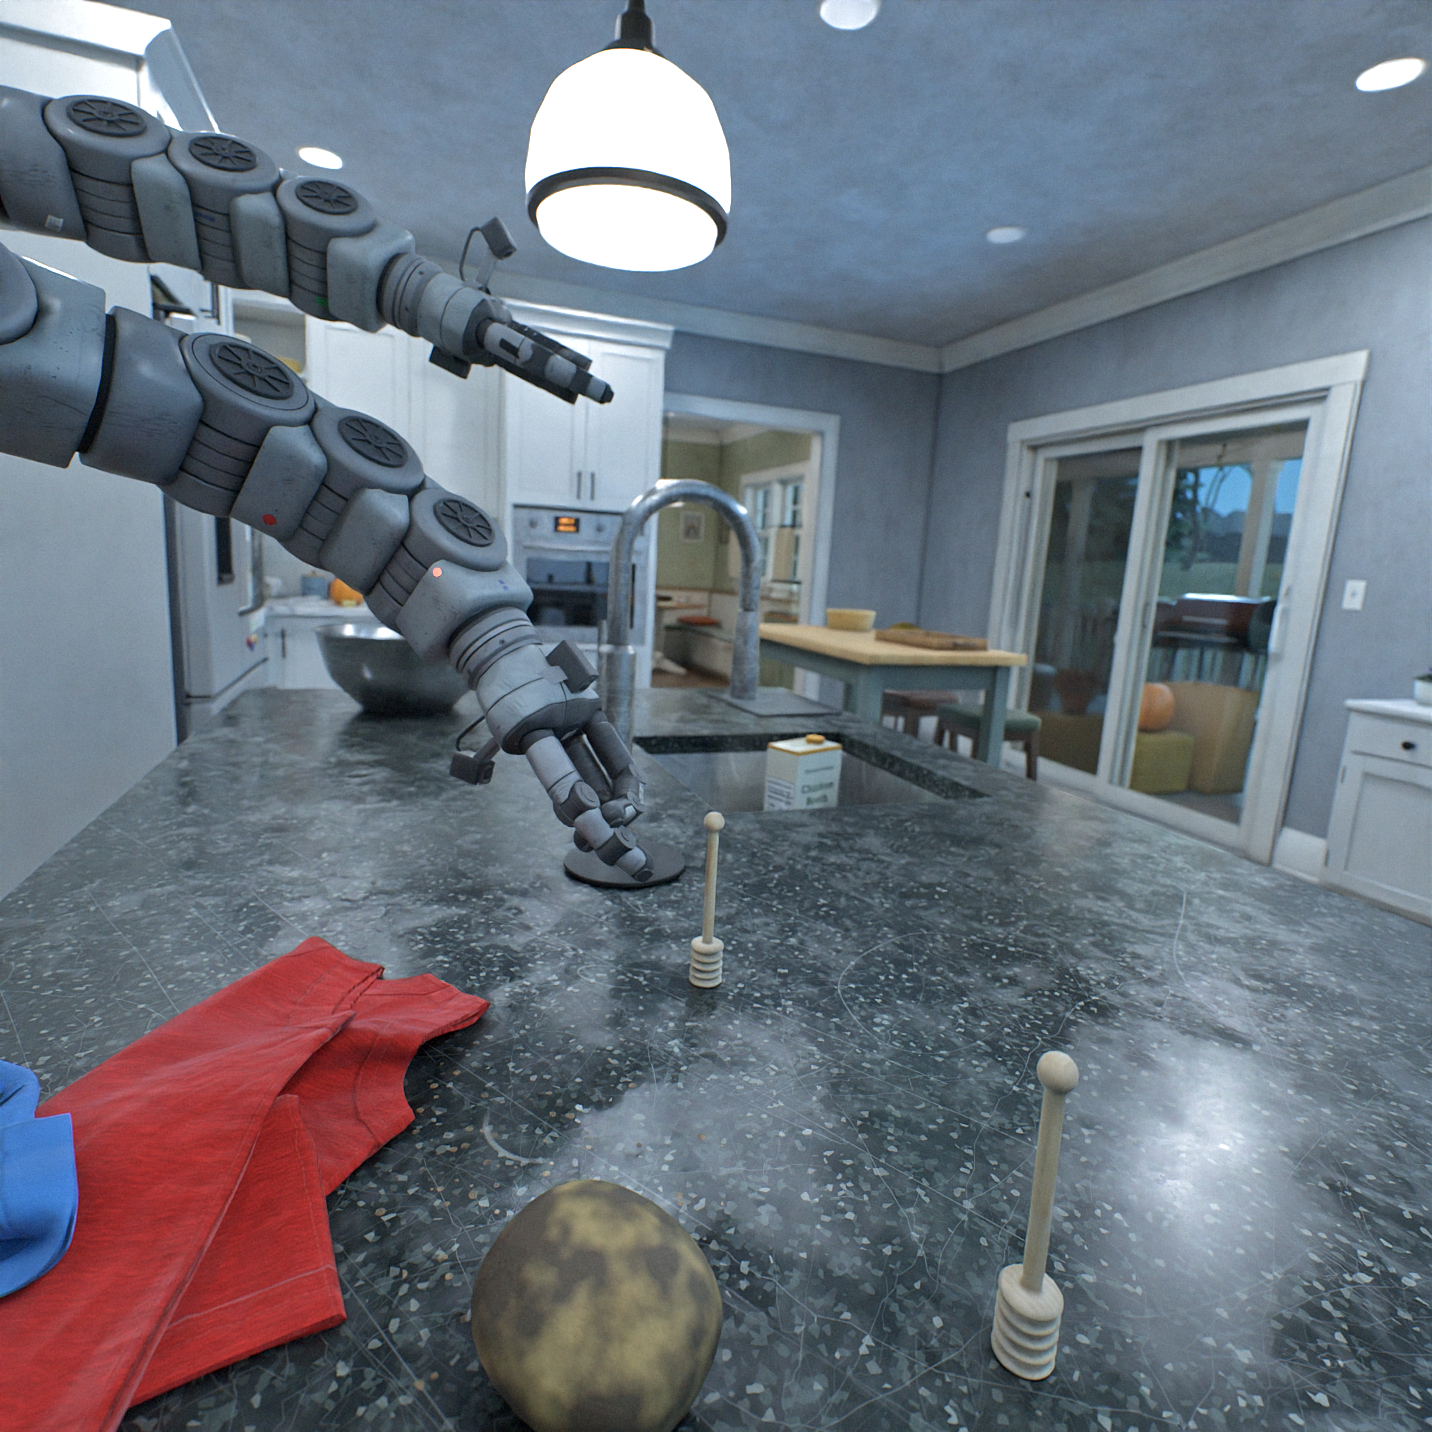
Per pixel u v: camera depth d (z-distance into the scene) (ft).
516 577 1.809
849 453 18.267
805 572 18.759
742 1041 1.453
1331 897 2.319
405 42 8.296
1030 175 10.289
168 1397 0.799
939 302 15.211
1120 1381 0.869
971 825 2.809
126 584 7.094
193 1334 0.846
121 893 1.909
